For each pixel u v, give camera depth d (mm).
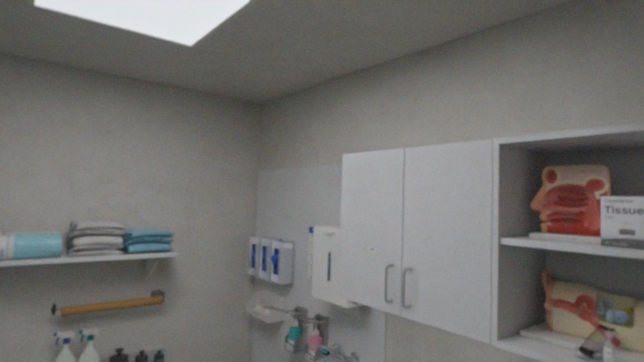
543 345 1147
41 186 2174
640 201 978
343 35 1721
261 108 2993
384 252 1532
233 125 2862
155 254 2262
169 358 2559
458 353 1623
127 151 2437
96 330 2217
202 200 2712
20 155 2122
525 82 1478
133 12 1493
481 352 1548
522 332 1224
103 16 1535
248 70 2233
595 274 1256
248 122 2934
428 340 1737
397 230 1489
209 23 1566
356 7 1470
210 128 2758
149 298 2403
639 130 940
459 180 1300
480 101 1613
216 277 2760
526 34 1485
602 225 1042
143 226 2483
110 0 1407
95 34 1798
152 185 2520
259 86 2543
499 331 1183
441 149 1360
